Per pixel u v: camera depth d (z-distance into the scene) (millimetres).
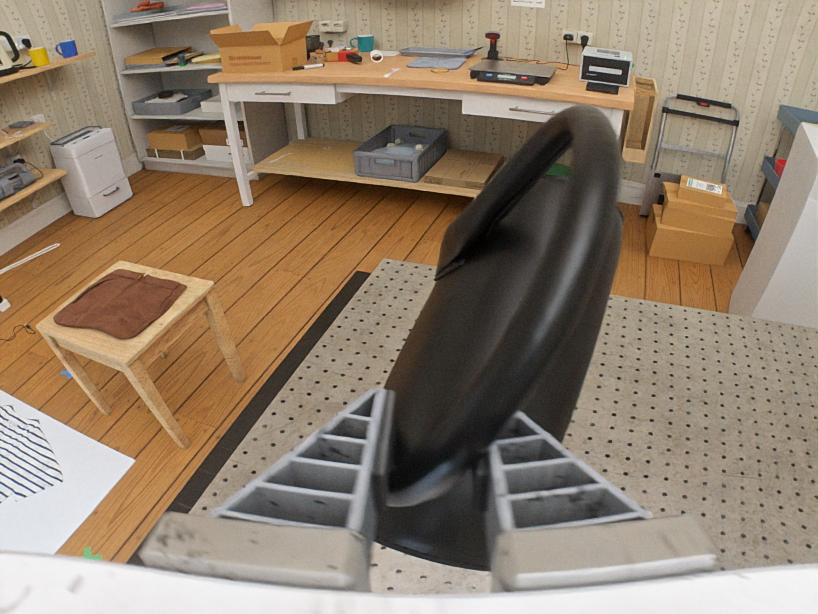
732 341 768
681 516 64
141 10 2451
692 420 638
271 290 2007
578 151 100
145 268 1392
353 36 2486
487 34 2095
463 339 167
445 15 2277
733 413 642
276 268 2136
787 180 1427
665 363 735
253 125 2678
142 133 2989
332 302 874
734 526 491
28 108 2197
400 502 97
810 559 448
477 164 2470
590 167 93
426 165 2450
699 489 542
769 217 1594
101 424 1409
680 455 590
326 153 2714
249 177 2550
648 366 731
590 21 2085
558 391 161
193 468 1301
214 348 1725
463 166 2447
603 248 86
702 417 641
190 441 1383
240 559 57
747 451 583
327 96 2051
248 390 1566
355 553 61
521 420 102
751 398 667
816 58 1816
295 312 1893
